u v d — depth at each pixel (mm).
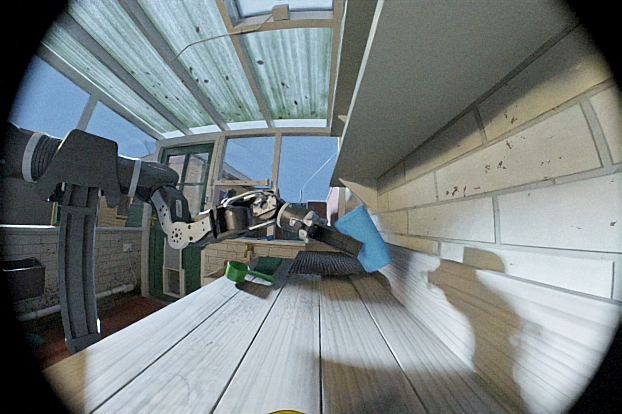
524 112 101
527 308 79
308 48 781
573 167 64
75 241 151
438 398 93
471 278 148
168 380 96
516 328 83
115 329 689
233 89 1063
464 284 157
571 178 66
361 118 248
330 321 253
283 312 276
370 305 307
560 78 58
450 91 160
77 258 151
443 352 151
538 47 66
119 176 221
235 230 258
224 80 971
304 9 591
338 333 219
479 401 75
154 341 139
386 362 153
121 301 995
